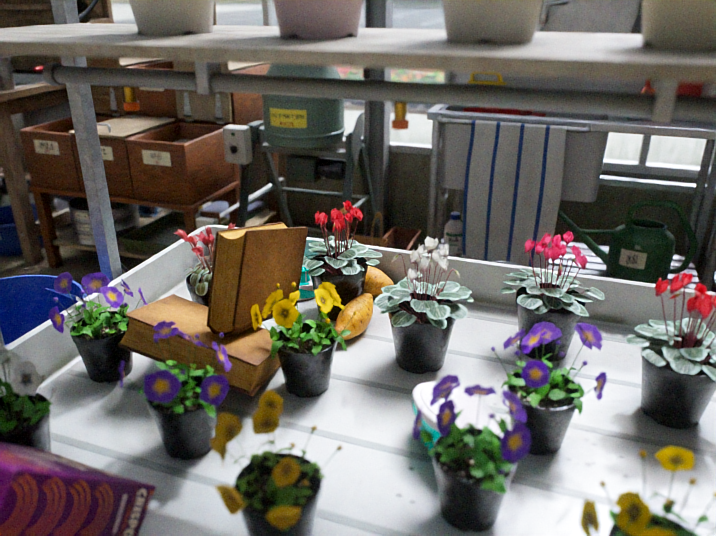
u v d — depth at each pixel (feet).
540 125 6.645
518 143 6.782
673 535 1.605
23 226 9.452
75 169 8.649
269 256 3.044
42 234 9.377
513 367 3.164
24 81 10.449
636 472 2.478
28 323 3.954
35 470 1.694
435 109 7.317
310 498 2.092
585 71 1.568
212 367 2.820
